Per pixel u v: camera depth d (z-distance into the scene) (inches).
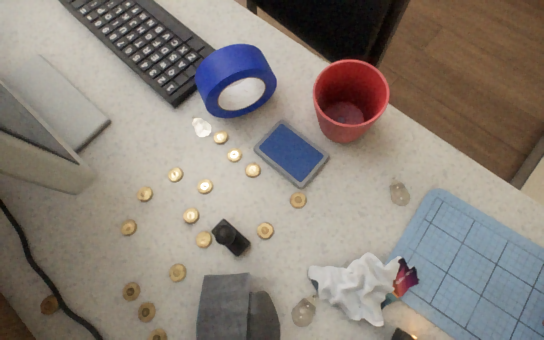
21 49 23.77
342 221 18.29
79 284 17.87
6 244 18.86
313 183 19.14
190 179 19.63
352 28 23.99
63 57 23.34
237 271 17.67
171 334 16.76
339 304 16.33
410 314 16.50
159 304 17.29
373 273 16.37
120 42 22.42
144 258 18.16
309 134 20.24
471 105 52.53
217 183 19.46
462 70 54.85
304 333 16.45
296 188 19.09
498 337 15.86
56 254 18.50
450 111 52.36
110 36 22.63
